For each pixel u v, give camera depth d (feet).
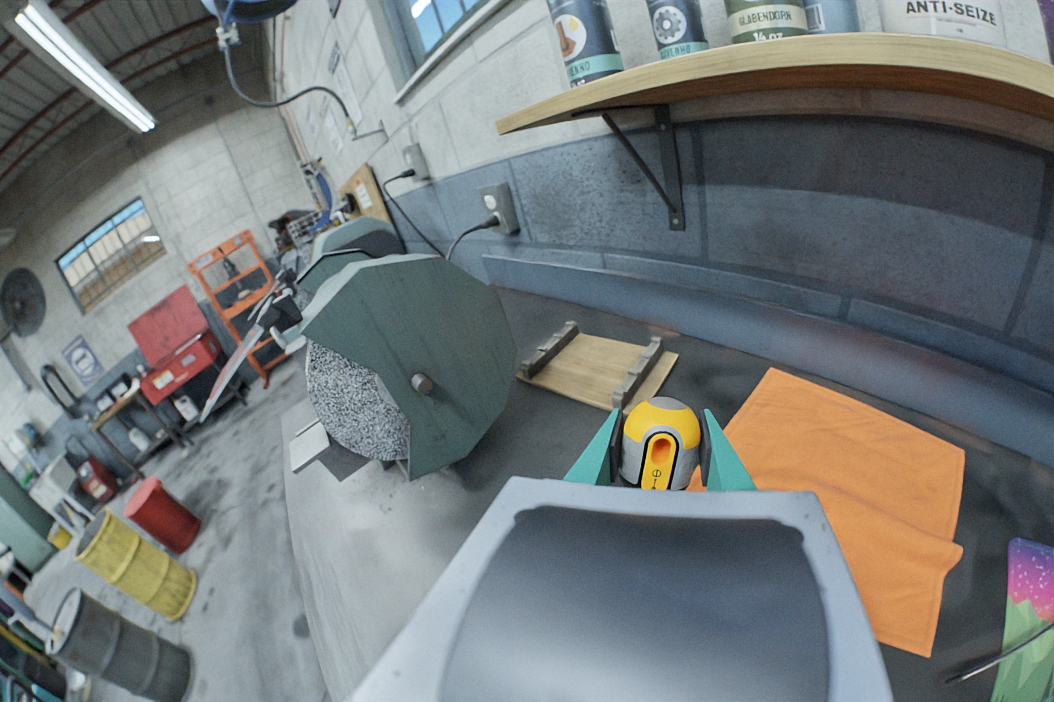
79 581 3.502
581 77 0.920
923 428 0.755
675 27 0.665
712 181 1.186
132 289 7.248
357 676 0.693
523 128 1.059
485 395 1.180
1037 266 0.293
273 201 10.026
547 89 1.488
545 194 2.004
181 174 7.383
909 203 0.625
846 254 0.899
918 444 0.724
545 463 1.274
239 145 8.443
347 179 5.377
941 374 0.687
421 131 2.626
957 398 0.647
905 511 0.599
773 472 0.924
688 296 1.534
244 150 8.635
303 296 1.719
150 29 3.289
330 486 1.443
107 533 2.524
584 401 1.481
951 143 0.415
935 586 0.394
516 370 1.846
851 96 0.600
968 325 0.587
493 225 2.325
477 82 1.796
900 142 0.554
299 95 2.462
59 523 4.821
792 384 1.182
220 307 9.262
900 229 0.690
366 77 2.766
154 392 7.193
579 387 1.546
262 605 3.489
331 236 2.698
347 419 0.942
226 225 9.136
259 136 8.797
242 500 5.610
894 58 0.230
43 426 4.924
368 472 1.470
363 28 2.252
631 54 1.070
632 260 1.787
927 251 0.638
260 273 10.532
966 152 0.385
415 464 1.070
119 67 3.537
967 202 0.452
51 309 4.889
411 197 3.592
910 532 0.507
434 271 0.924
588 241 1.968
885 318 0.867
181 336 8.671
